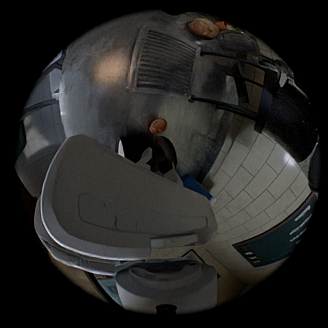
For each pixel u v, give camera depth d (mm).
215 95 277
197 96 243
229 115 360
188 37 83
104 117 151
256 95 218
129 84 125
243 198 407
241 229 411
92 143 52
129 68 105
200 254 724
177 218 77
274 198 236
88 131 145
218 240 605
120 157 67
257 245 251
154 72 139
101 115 145
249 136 326
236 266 364
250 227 351
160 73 146
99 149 55
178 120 268
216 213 601
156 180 83
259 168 312
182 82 174
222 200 541
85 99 103
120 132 194
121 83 126
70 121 105
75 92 80
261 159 296
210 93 260
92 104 119
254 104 248
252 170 347
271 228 208
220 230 580
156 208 65
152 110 205
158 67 134
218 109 334
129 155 139
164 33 59
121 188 54
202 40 94
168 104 216
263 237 233
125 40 54
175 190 95
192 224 86
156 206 67
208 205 134
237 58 78
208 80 217
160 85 156
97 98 118
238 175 422
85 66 56
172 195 87
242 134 355
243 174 395
